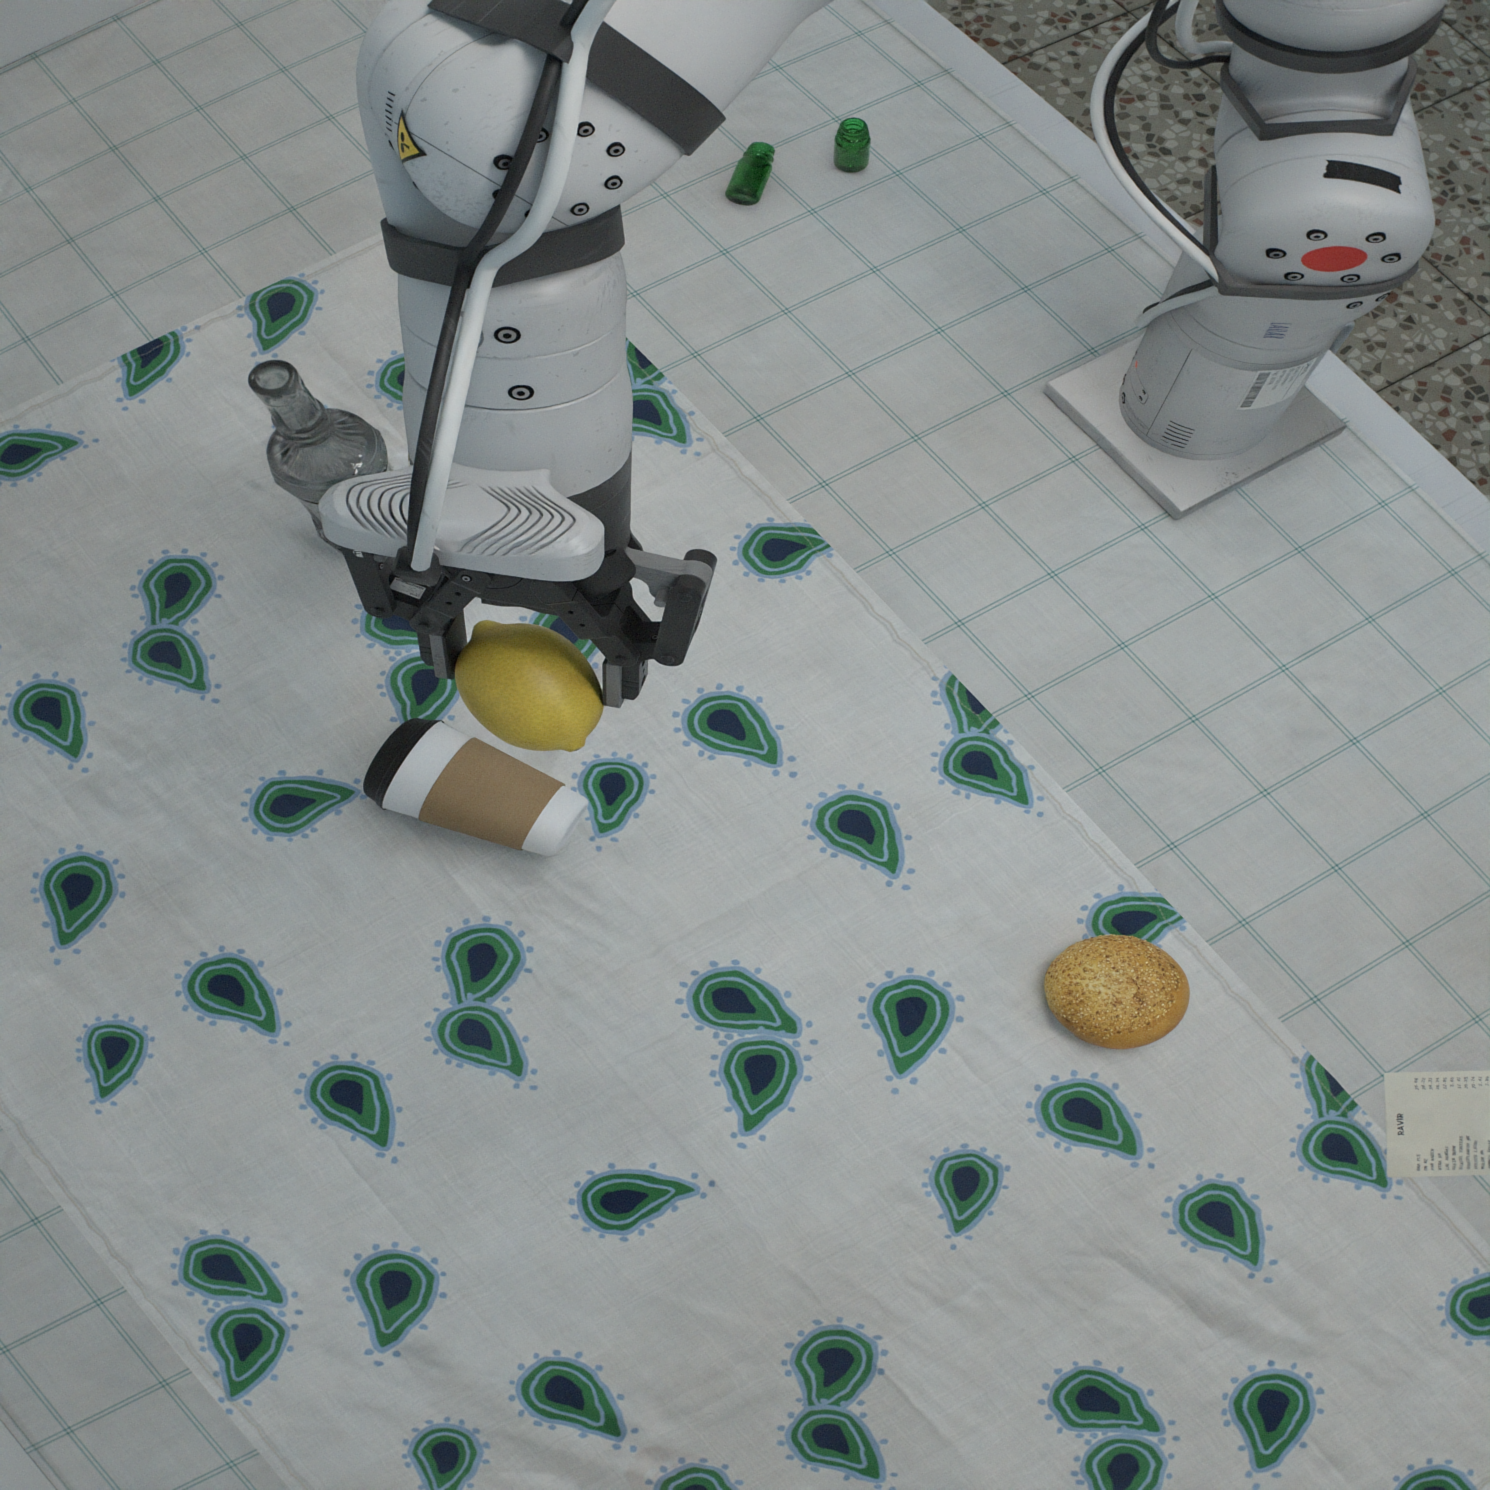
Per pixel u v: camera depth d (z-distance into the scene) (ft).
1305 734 3.395
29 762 3.408
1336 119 2.497
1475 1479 2.985
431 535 1.802
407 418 1.997
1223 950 3.279
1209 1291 3.099
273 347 3.657
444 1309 3.109
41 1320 3.106
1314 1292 3.094
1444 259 6.673
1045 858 3.331
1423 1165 3.155
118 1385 3.071
